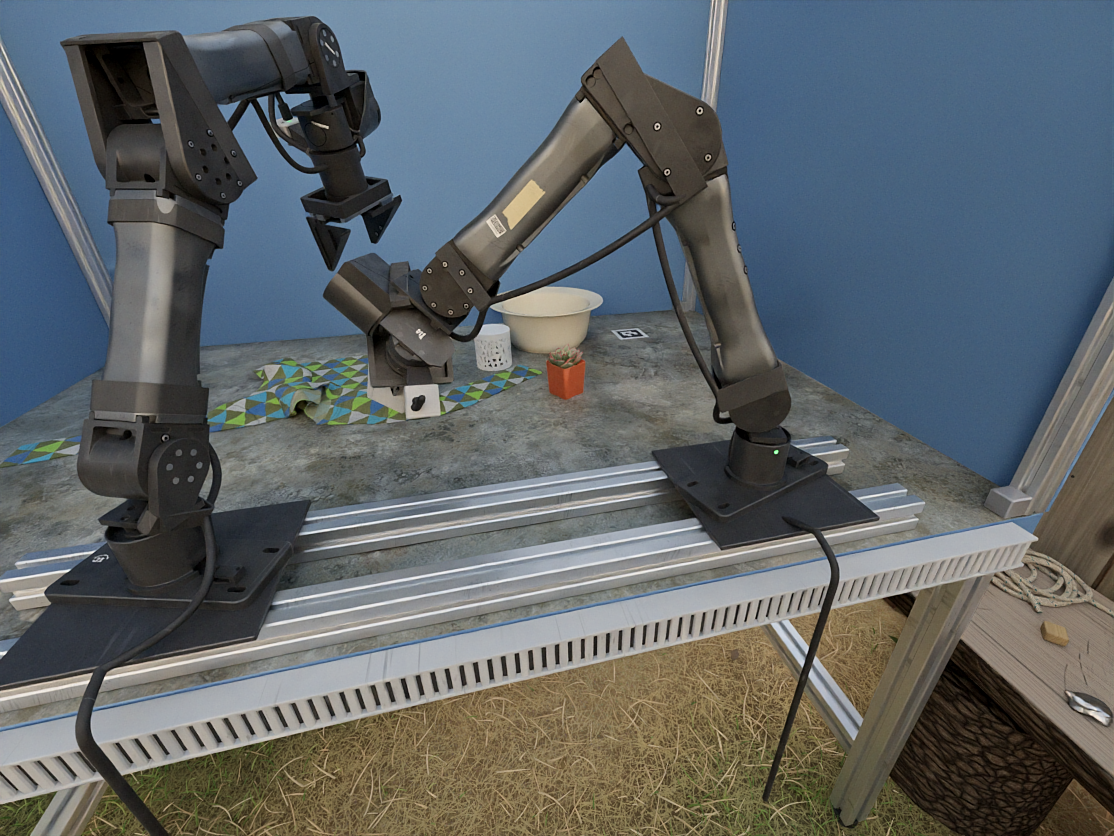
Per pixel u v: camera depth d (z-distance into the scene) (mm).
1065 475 567
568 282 1315
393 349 523
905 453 713
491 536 564
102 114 408
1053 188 546
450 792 1010
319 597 440
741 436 555
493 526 568
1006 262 600
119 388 392
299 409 866
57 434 794
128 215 397
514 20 1036
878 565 521
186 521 423
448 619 457
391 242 1170
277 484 662
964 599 660
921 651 720
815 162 887
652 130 384
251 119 1008
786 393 495
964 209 642
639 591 489
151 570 416
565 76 1103
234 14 933
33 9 872
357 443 757
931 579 544
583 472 608
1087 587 892
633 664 1265
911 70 691
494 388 931
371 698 420
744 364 482
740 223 1138
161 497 397
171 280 406
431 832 951
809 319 949
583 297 1184
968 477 658
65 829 789
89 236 1025
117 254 404
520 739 1102
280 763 1065
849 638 1328
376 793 1011
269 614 421
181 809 982
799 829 951
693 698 1183
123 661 364
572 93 1121
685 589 494
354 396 877
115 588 429
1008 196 590
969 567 551
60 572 470
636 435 769
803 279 952
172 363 411
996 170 600
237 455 730
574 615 467
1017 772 840
